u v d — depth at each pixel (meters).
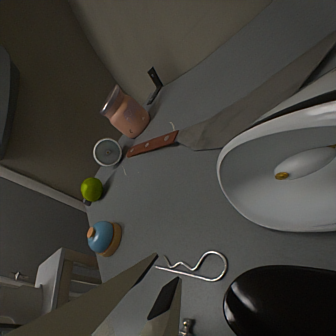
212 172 0.171
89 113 0.555
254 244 0.115
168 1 0.246
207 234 0.157
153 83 0.385
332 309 0.077
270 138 0.101
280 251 0.101
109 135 0.635
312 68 0.125
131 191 0.320
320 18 0.144
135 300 0.215
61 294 0.446
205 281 0.143
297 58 0.137
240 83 0.177
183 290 0.161
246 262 0.116
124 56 0.379
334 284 0.079
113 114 0.337
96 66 0.470
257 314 0.093
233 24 0.217
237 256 0.124
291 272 0.088
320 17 0.144
